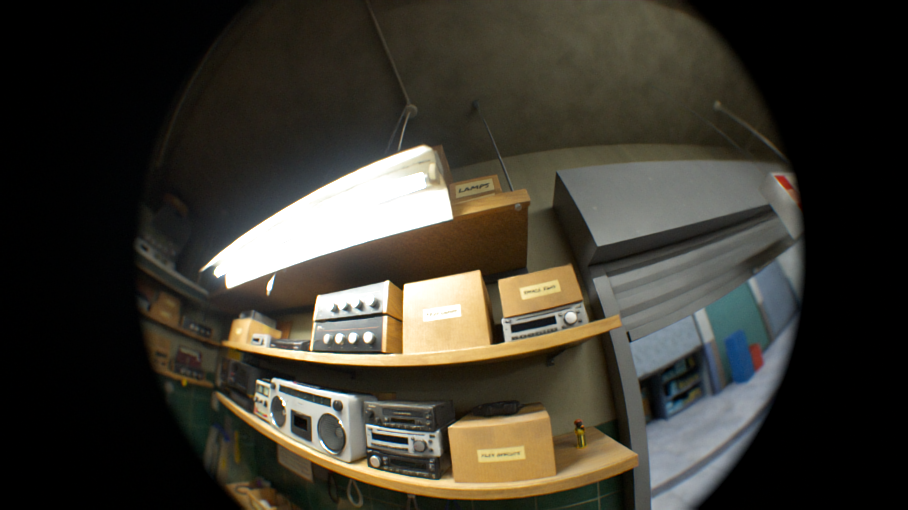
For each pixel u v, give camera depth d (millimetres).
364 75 642
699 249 522
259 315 708
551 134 1008
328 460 284
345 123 818
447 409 440
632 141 997
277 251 514
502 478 252
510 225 537
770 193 208
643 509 178
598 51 573
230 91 404
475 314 445
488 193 576
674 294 492
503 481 248
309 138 821
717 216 439
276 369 745
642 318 495
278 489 363
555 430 460
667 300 495
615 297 558
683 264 524
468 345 414
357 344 461
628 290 557
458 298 473
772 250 341
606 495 286
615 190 608
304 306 882
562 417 476
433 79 725
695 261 511
